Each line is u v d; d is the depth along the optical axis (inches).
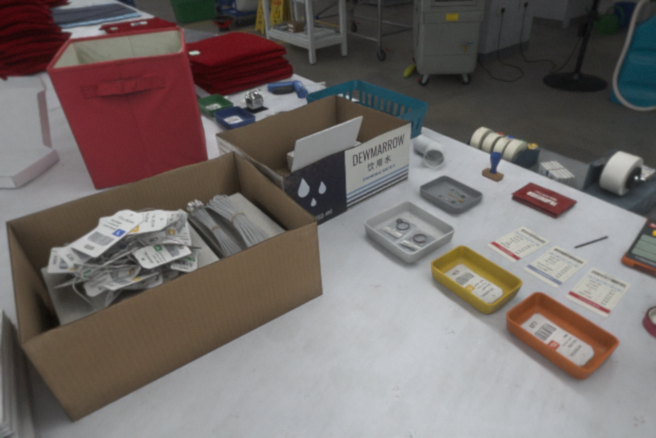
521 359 23.98
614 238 31.91
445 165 41.86
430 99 152.98
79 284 25.10
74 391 21.40
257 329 26.60
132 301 20.93
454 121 136.90
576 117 134.92
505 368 23.57
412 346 25.03
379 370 23.85
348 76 177.86
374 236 32.50
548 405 21.75
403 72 178.61
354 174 35.06
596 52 187.97
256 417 21.99
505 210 35.40
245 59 60.90
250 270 24.22
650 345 24.31
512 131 129.10
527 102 146.53
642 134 123.48
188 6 275.53
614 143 119.92
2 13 66.78
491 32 177.19
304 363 24.45
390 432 21.03
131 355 22.32
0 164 46.42
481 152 43.64
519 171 40.29
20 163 46.41
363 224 34.79
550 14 224.76
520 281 27.21
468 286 28.37
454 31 150.19
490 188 38.18
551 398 22.05
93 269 23.28
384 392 22.77
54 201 39.96
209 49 62.56
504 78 166.87
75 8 120.15
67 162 46.30
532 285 28.48
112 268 23.40
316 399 22.63
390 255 31.58
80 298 24.17
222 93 60.08
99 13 112.23
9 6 69.14
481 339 25.20
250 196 33.69
